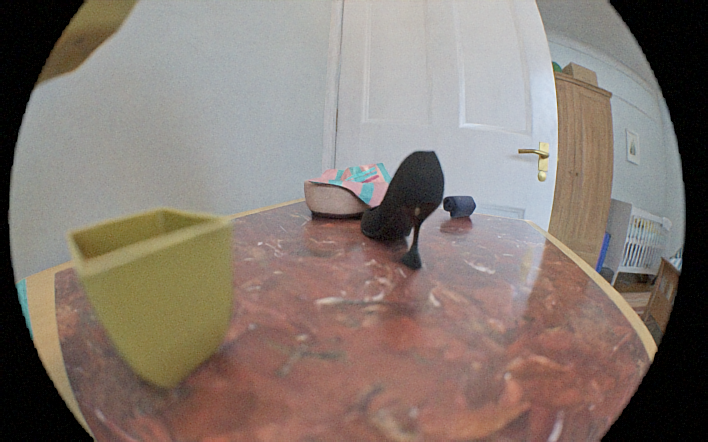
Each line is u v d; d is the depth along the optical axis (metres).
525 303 0.186
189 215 0.129
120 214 0.286
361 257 0.309
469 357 0.130
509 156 0.697
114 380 0.067
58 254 0.160
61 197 0.166
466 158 0.772
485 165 0.745
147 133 0.312
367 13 0.802
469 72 0.706
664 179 0.875
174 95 0.343
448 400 0.098
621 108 1.239
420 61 0.777
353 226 0.456
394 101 0.860
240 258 0.280
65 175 0.169
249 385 0.105
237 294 0.201
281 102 0.647
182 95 0.360
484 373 0.113
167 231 0.143
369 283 0.241
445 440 0.072
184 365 0.091
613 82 1.196
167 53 0.293
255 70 0.523
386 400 0.103
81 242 0.078
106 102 0.214
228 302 0.120
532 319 0.159
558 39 1.466
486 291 0.218
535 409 0.072
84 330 0.087
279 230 0.407
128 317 0.059
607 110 1.105
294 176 0.772
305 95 0.747
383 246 0.353
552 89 0.555
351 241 0.370
